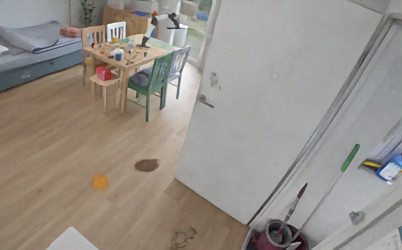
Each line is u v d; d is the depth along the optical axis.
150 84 2.717
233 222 2.130
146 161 2.510
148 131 2.914
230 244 1.934
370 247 0.430
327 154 1.404
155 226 1.926
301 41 1.195
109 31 3.314
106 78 2.794
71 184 2.033
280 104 1.435
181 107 3.519
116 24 3.382
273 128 1.536
